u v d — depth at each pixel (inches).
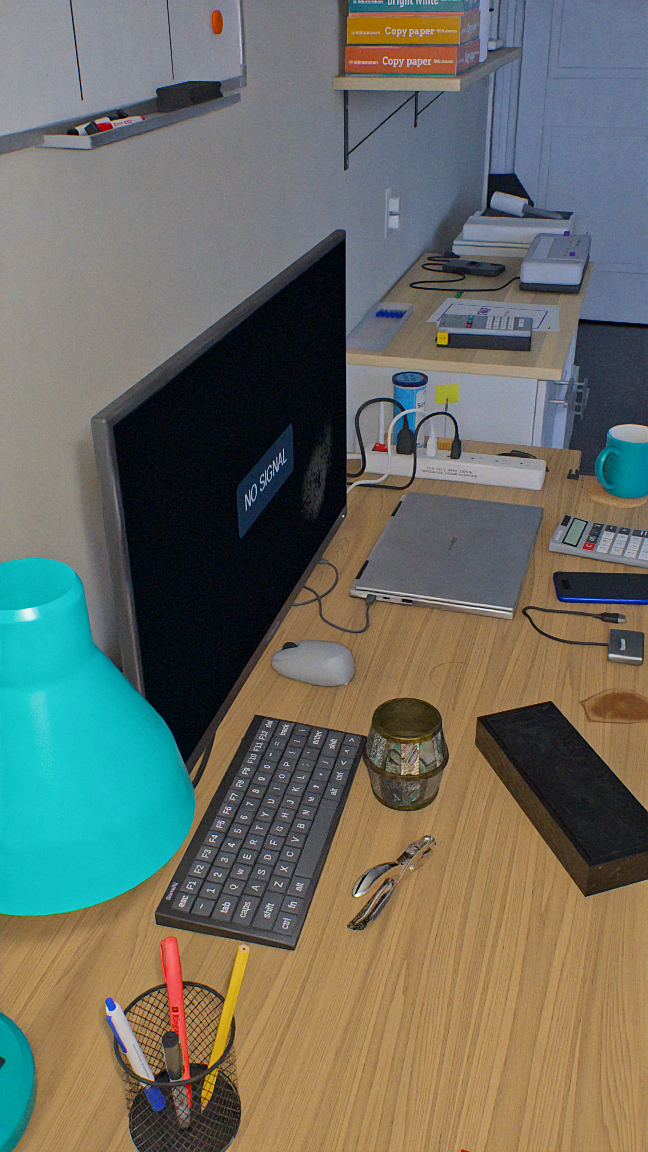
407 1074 31.89
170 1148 28.88
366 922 36.88
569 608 54.93
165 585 28.97
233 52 60.70
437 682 49.37
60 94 43.84
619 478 65.16
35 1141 30.22
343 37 82.08
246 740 44.77
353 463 71.43
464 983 34.72
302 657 49.15
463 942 36.18
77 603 19.12
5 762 19.15
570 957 35.58
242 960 27.50
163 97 51.64
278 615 39.82
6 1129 29.69
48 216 44.84
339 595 56.35
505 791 42.78
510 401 87.76
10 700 19.09
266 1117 30.76
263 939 35.93
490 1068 32.04
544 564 59.01
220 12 57.50
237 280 66.91
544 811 39.85
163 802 20.63
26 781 19.15
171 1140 30.10
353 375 90.47
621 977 34.86
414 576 56.54
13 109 40.80
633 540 60.26
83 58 45.21
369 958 35.64
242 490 34.05
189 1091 30.70
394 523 61.98
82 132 44.14
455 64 78.65
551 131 186.16
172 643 29.99
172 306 57.99
